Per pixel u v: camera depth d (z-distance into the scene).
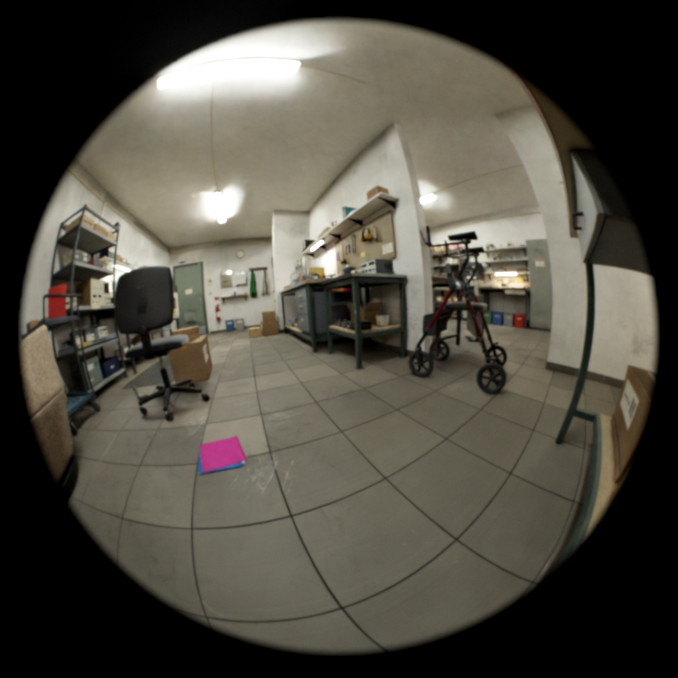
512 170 1.424
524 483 0.324
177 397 1.140
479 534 0.238
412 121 1.173
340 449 0.732
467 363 1.527
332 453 0.710
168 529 0.221
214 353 2.529
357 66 0.449
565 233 0.666
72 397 0.443
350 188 2.295
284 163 2.027
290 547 0.300
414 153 1.808
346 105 1.017
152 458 0.503
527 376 1.044
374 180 1.836
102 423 0.548
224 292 4.960
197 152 1.225
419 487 0.486
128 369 1.717
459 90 0.465
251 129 1.188
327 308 2.110
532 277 2.459
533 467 0.362
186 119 0.615
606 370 0.445
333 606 0.118
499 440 0.582
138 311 0.677
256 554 0.257
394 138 1.344
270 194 2.869
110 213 1.041
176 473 0.478
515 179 1.604
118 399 0.912
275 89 0.672
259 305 5.477
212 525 0.313
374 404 1.079
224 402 1.134
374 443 0.752
